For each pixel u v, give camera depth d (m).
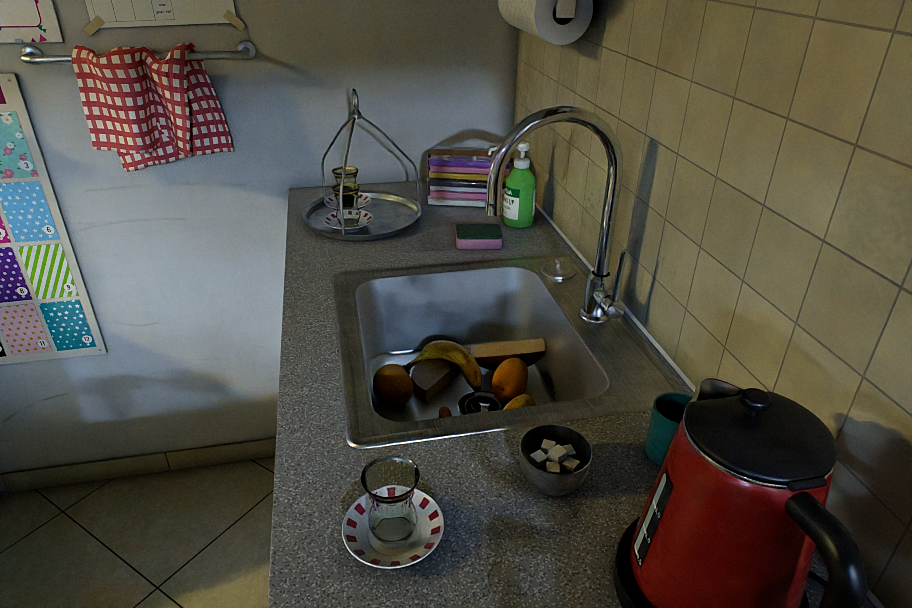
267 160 1.579
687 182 0.886
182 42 1.412
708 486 0.511
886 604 0.617
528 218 1.407
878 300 0.592
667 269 0.962
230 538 1.774
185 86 1.374
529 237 1.375
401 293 1.231
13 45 1.350
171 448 1.961
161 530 1.796
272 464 2.020
